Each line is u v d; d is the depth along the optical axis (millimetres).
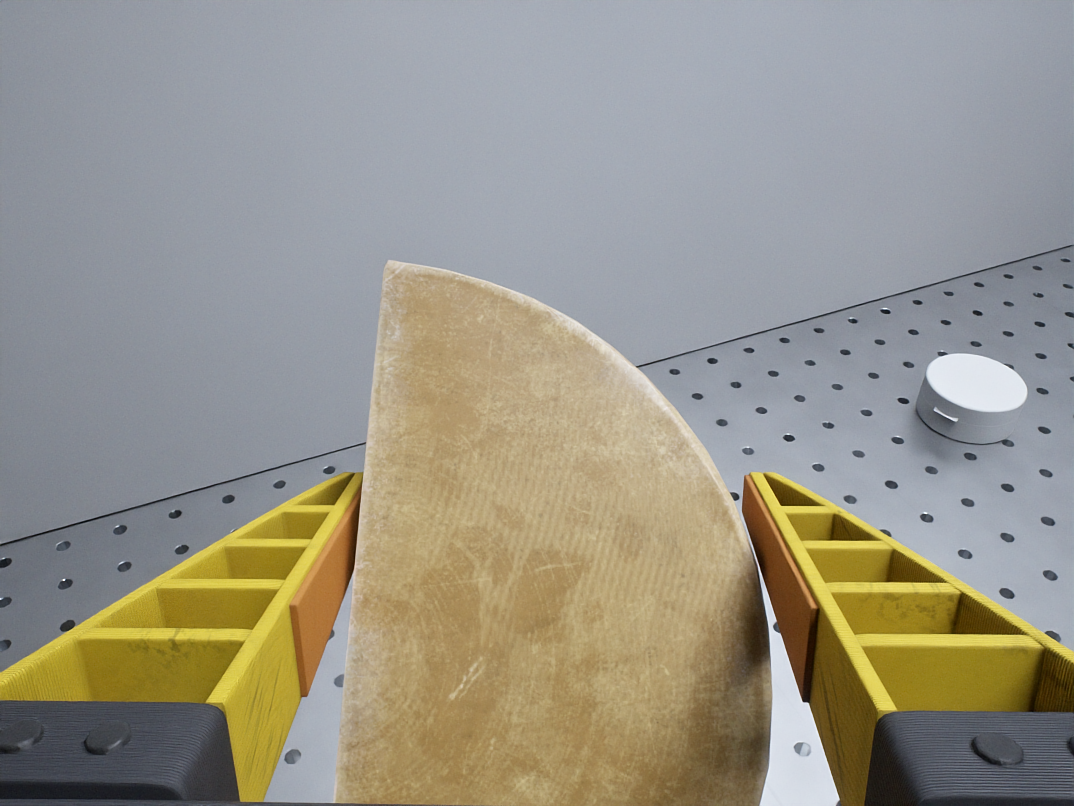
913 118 512
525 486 152
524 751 142
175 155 364
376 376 155
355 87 377
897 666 112
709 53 435
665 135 452
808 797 335
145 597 126
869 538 142
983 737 93
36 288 372
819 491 456
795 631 130
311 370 448
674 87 438
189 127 360
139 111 349
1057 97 549
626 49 416
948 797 87
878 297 589
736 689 146
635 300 507
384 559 148
